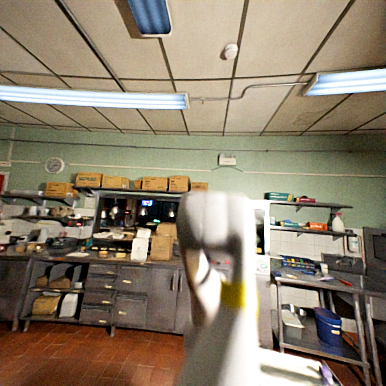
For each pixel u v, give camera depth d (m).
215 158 3.190
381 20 1.357
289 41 1.478
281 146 3.099
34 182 3.473
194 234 0.231
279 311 2.209
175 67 1.760
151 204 7.699
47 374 1.971
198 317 0.339
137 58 1.700
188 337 0.399
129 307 2.362
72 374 1.962
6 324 2.691
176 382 0.207
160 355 2.175
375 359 2.092
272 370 0.700
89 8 1.354
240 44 1.499
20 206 3.441
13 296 2.527
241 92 2.047
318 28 1.391
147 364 2.063
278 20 1.336
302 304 2.802
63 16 1.434
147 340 2.376
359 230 2.845
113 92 2.184
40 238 2.976
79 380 1.903
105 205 8.024
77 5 1.348
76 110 2.743
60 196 3.089
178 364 2.080
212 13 1.304
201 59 1.654
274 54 1.585
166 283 2.348
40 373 1.984
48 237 3.305
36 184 3.465
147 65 1.766
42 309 2.581
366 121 2.613
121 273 2.421
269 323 2.146
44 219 3.369
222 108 2.368
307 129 2.854
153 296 2.346
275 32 1.413
